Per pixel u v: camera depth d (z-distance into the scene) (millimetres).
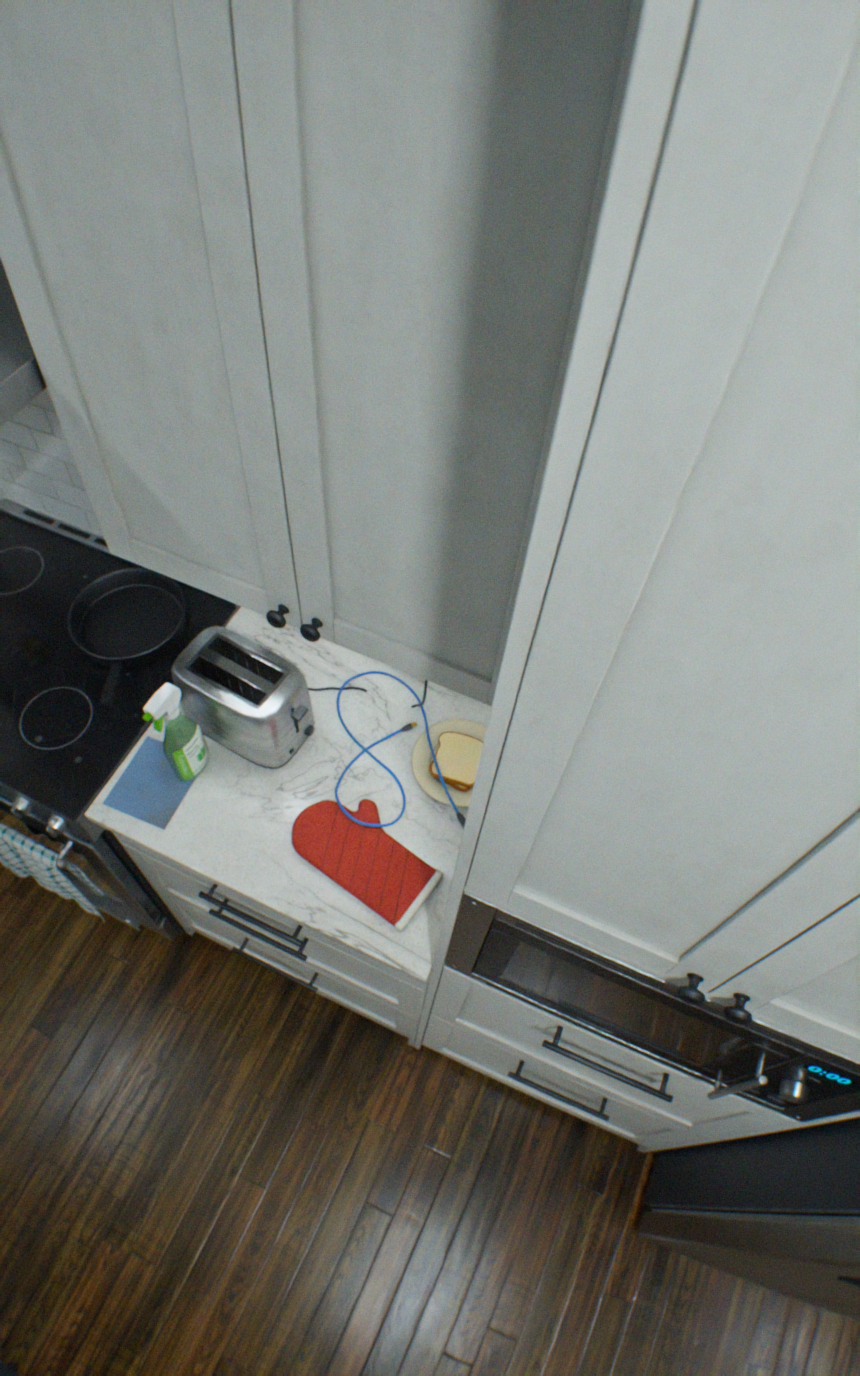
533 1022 1417
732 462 390
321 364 808
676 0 243
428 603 1045
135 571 1803
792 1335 1772
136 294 833
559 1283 1841
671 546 449
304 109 600
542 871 877
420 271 678
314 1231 1883
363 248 683
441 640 1098
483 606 1001
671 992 979
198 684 1474
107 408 1010
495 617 1008
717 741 568
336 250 695
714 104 265
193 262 769
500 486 835
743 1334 1776
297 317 763
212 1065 2094
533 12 482
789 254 302
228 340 823
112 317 875
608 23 470
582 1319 1795
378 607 1101
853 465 362
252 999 2200
